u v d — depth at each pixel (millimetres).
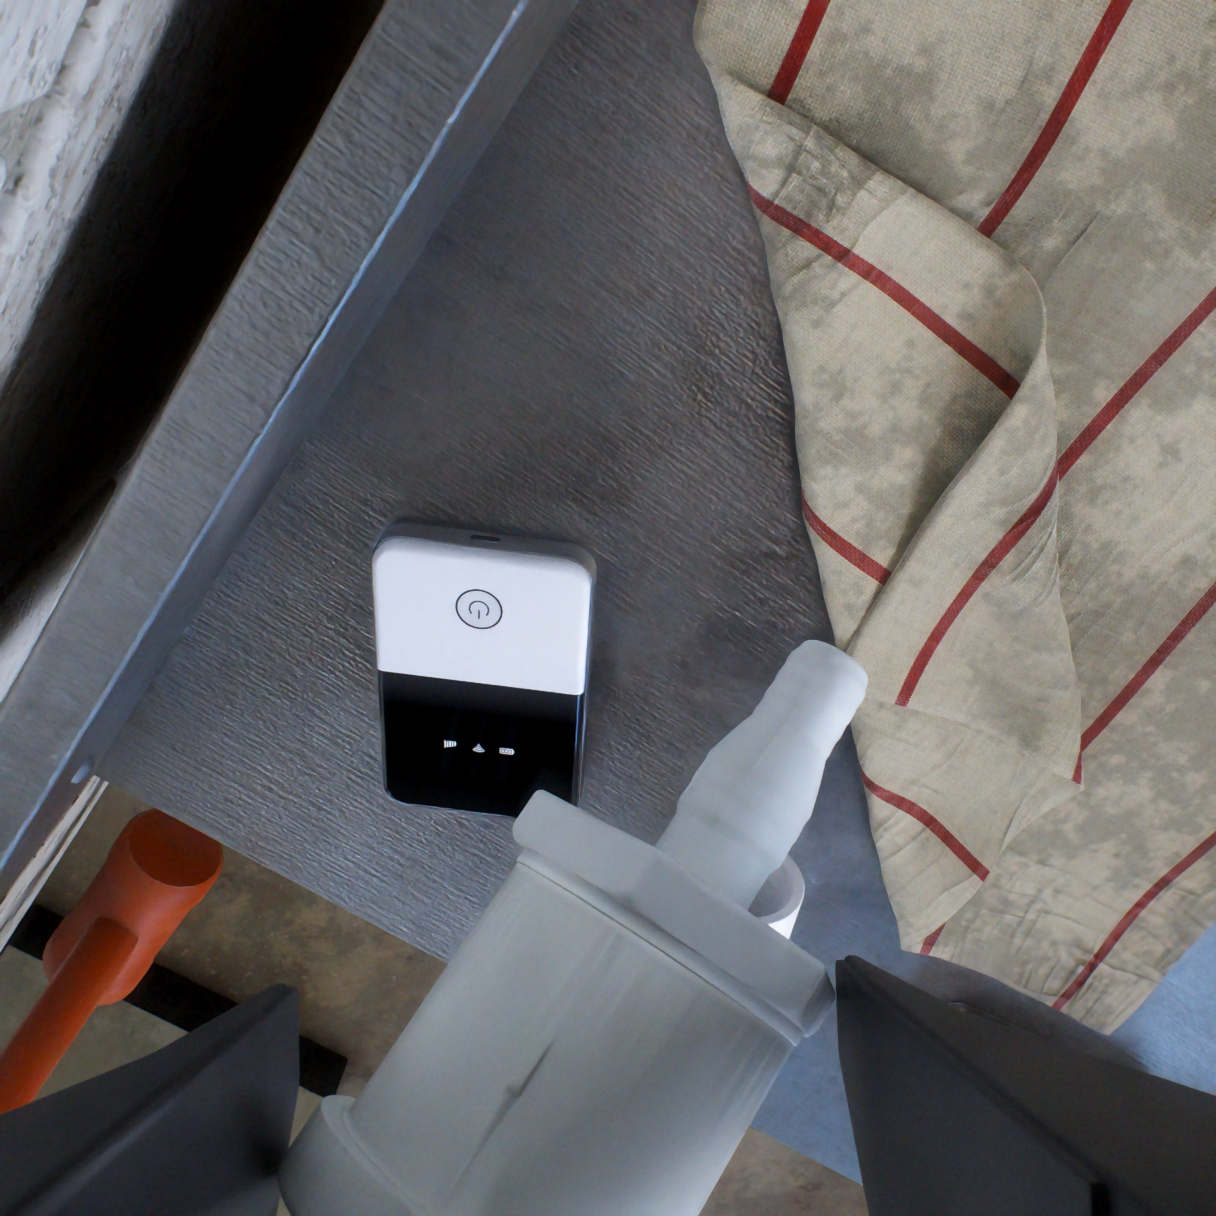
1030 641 363
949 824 406
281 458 313
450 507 363
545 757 393
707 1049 127
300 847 442
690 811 146
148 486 239
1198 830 406
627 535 364
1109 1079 102
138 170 247
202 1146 113
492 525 365
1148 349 321
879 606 361
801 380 323
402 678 380
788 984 130
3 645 435
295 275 214
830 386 325
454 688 381
